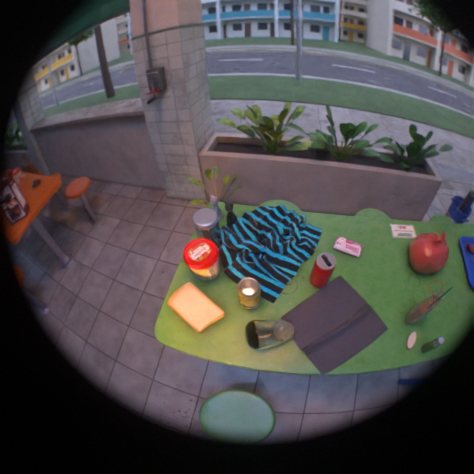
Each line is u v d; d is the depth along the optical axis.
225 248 0.803
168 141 1.743
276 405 0.819
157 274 1.517
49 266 1.413
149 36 1.189
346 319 0.590
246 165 1.785
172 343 0.541
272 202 1.443
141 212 2.010
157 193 2.216
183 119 1.593
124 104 1.835
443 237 0.612
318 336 0.558
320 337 0.555
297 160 1.701
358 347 0.507
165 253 1.667
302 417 0.738
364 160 1.816
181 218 1.955
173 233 1.824
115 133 1.902
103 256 1.596
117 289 1.379
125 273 1.496
